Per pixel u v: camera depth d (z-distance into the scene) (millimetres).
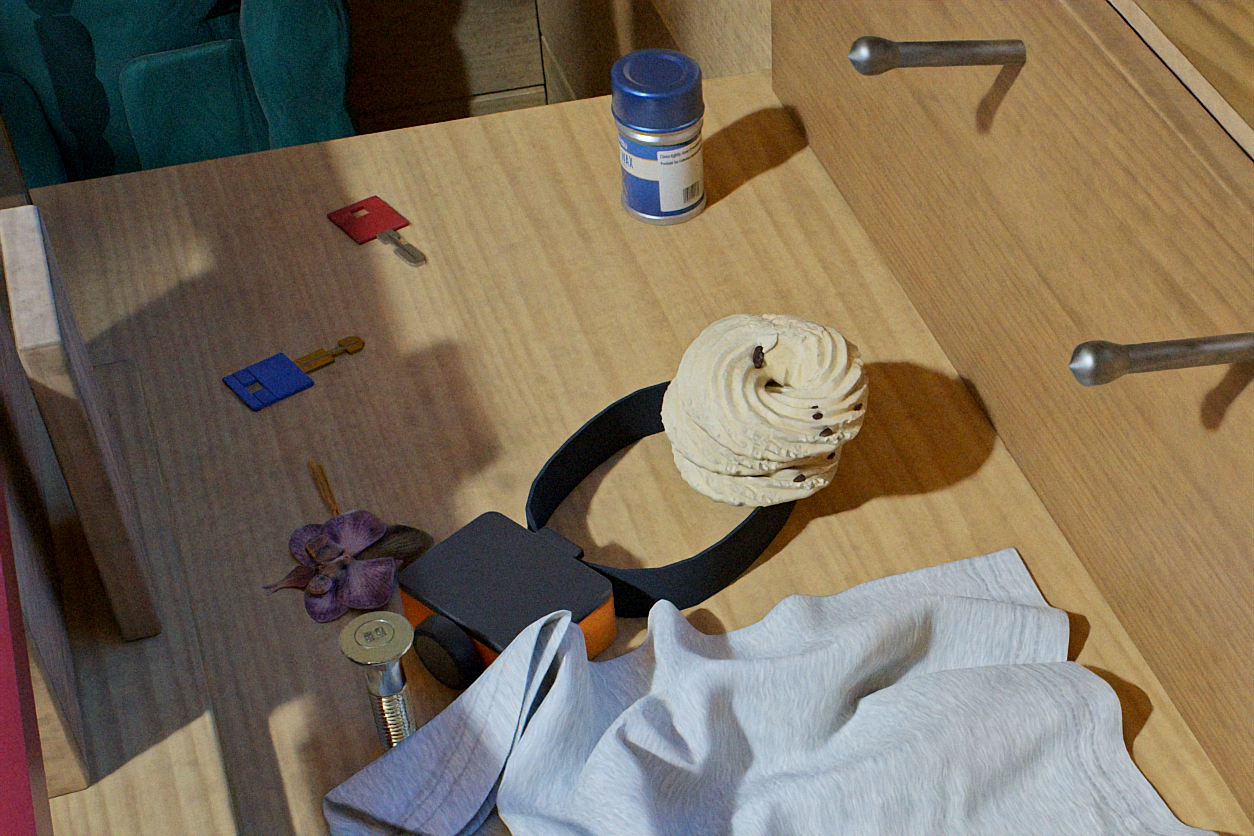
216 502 685
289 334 752
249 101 1332
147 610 606
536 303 776
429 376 740
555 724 592
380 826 588
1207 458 581
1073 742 623
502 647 612
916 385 758
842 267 808
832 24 796
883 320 785
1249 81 507
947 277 746
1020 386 705
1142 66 573
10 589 474
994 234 692
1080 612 679
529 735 589
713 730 595
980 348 733
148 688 601
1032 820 607
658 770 581
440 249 796
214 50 1296
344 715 622
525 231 809
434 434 718
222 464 698
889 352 771
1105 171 596
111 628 616
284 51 1298
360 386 733
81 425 552
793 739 612
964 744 602
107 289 762
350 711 623
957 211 719
